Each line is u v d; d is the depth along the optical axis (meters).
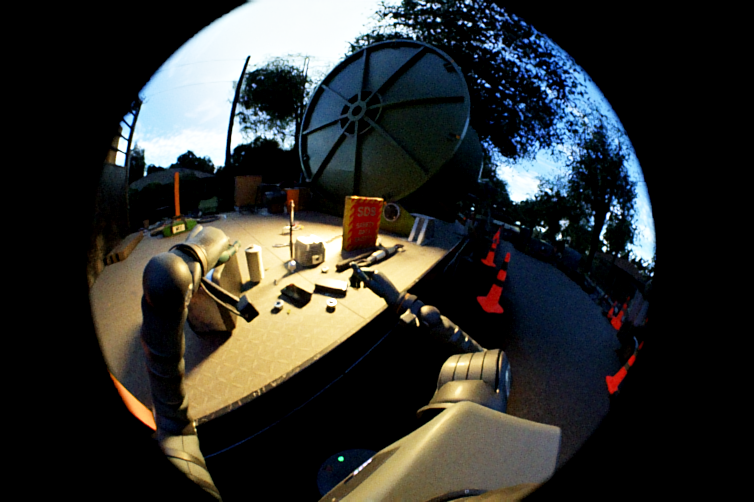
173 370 0.074
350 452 0.514
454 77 0.838
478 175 2.578
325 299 0.580
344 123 1.703
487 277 3.395
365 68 1.230
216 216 1.479
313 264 0.806
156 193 2.592
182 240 0.804
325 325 0.468
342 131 1.650
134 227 1.201
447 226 2.609
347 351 0.446
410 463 0.050
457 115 0.995
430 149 1.240
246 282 0.574
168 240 0.754
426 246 1.344
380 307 0.565
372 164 1.612
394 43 0.902
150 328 0.059
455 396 0.122
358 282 0.493
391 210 1.471
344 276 0.745
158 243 0.671
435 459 0.050
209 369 0.228
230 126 4.020
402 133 1.333
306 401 0.391
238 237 1.002
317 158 2.064
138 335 0.144
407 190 1.409
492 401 0.099
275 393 0.256
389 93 1.244
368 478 0.051
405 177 1.452
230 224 1.280
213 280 0.290
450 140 1.109
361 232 1.038
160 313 0.072
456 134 1.019
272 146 4.812
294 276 0.682
